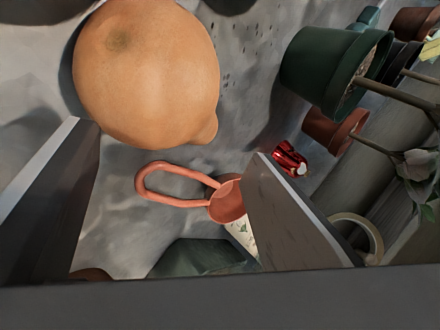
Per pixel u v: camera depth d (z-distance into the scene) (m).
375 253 0.360
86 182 0.061
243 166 0.320
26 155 0.118
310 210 0.067
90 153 0.061
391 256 0.418
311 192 0.474
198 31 0.088
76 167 0.051
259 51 0.202
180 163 0.214
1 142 0.107
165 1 0.085
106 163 0.156
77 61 0.084
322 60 0.205
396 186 0.413
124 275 0.259
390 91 0.203
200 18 0.144
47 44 0.099
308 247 0.062
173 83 0.083
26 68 0.099
